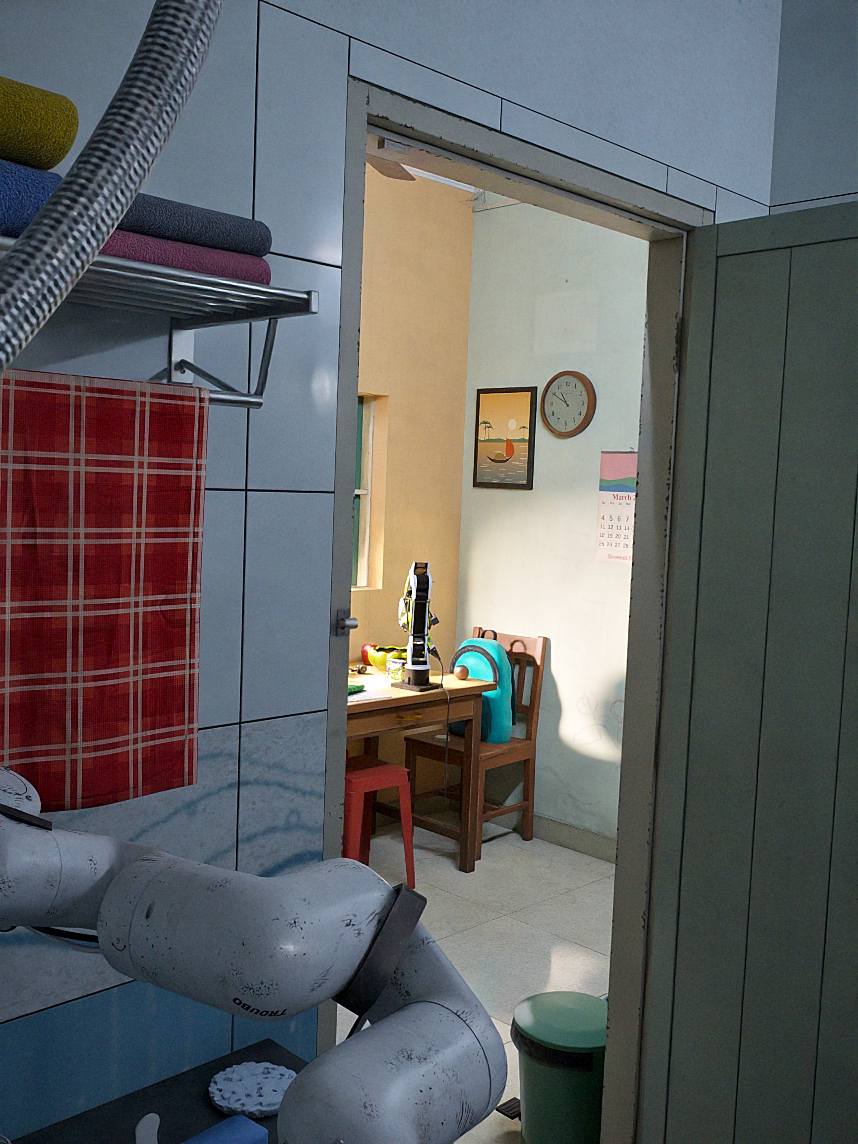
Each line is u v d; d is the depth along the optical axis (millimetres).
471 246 4984
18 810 874
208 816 1413
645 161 1943
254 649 1441
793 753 1949
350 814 3959
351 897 730
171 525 1148
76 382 1060
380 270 4619
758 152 2207
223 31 1330
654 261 2155
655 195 1978
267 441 1427
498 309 4887
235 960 673
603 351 4495
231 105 1347
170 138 1293
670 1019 2152
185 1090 1373
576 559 4624
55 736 1075
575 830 4657
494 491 4936
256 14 1360
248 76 1360
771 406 1962
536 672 4727
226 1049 1465
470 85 1629
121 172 193
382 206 4596
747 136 2173
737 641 2025
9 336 179
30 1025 1265
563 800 4712
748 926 2025
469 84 1628
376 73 1501
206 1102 1349
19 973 1250
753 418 1989
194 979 695
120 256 1047
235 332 1379
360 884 744
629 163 1911
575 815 4669
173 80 200
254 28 1360
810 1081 1942
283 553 1460
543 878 4322
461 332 4986
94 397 1073
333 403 1498
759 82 2187
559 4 1753
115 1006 1341
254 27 1360
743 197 2178
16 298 179
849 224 1844
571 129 1796
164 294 1129
